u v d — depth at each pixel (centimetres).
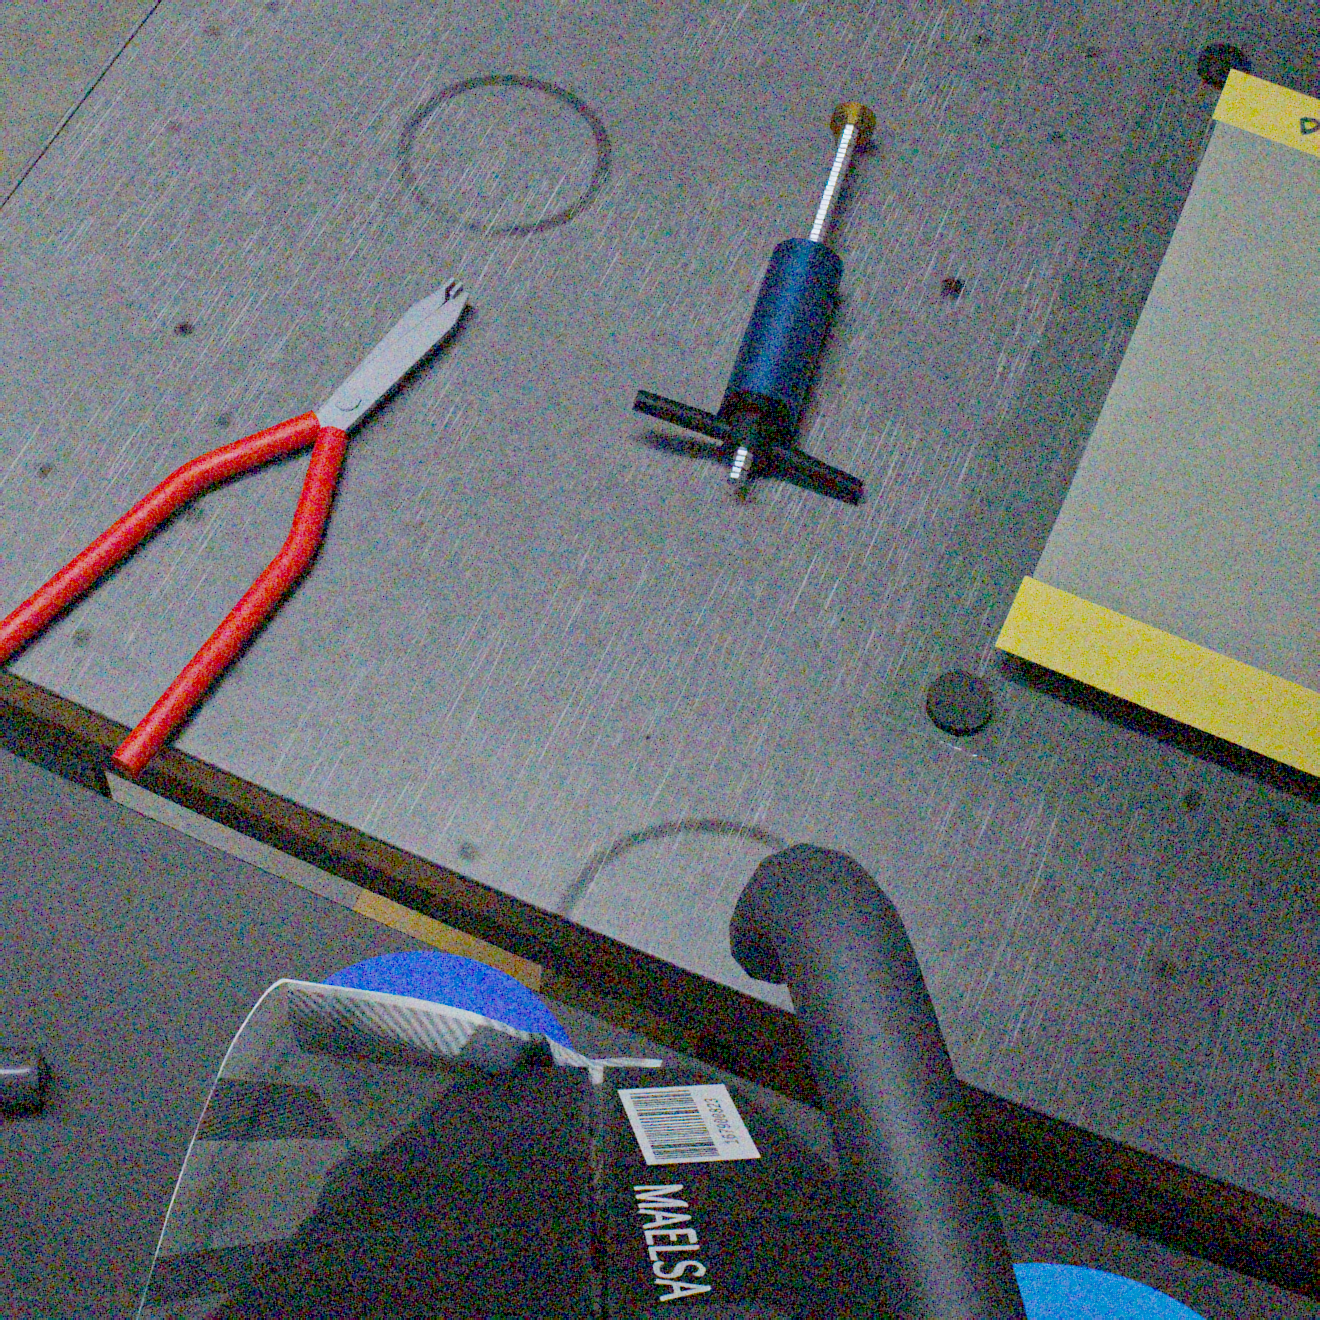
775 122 75.0
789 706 61.6
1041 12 77.9
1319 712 59.2
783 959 7.1
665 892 58.3
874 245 71.7
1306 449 64.6
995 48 76.9
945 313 69.9
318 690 62.4
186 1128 54.6
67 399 68.7
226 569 64.9
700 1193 21.6
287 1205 30.8
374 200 73.4
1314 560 62.2
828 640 62.9
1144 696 59.8
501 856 59.1
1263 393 65.9
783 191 73.2
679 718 61.5
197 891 58.7
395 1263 20.3
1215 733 58.9
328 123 75.5
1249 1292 50.8
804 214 72.5
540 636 63.3
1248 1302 50.6
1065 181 73.1
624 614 63.6
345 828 60.1
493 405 68.2
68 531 65.8
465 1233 20.9
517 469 66.8
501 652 63.0
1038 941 57.0
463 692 62.2
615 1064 25.3
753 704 61.7
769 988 56.5
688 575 64.4
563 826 59.6
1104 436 65.1
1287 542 62.6
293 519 65.3
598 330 69.9
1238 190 70.8
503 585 64.3
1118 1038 55.2
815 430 67.3
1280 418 65.3
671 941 57.4
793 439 67.2
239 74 77.0
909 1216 6.3
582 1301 19.5
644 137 74.8
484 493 66.3
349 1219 21.3
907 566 64.3
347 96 76.2
